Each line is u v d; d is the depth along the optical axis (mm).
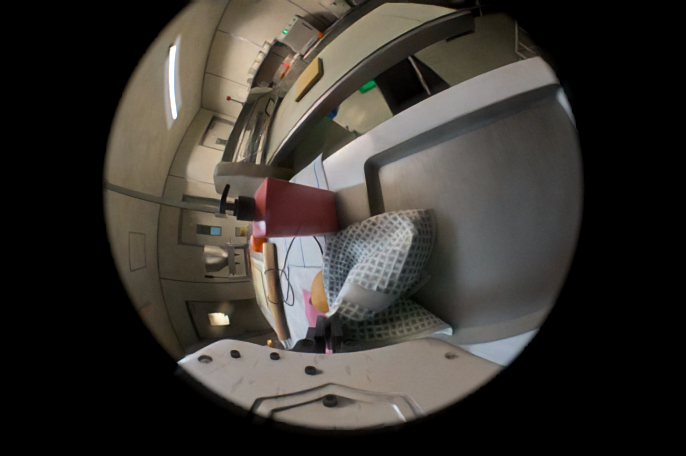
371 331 81
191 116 1376
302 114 369
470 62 530
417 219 123
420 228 116
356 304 91
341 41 339
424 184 142
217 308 1084
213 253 733
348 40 299
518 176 61
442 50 713
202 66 846
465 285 82
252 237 465
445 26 91
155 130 475
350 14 682
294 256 318
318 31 953
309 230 180
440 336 70
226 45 829
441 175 129
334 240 181
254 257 704
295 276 307
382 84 674
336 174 254
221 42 725
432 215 126
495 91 71
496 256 68
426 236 115
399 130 176
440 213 124
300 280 288
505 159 73
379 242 148
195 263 1120
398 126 177
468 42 463
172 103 603
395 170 172
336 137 988
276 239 425
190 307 691
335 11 751
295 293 300
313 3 674
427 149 144
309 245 278
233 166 450
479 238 87
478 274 76
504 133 72
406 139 149
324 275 154
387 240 143
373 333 79
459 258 97
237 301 1440
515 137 61
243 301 1524
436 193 130
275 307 334
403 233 124
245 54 1163
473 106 99
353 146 235
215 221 1736
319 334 52
